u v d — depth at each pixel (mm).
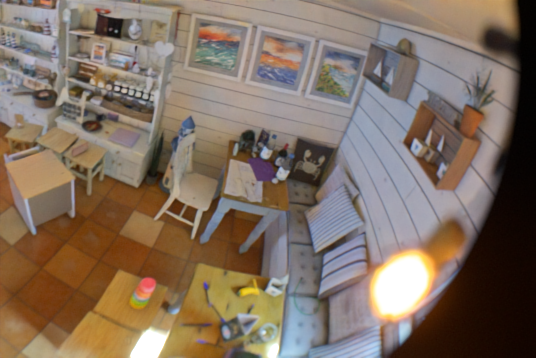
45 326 894
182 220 1752
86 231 1783
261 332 407
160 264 1464
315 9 1487
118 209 2057
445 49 415
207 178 1926
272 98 1827
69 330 889
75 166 2587
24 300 1067
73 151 2148
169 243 1667
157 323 954
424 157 409
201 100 2179
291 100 1735
